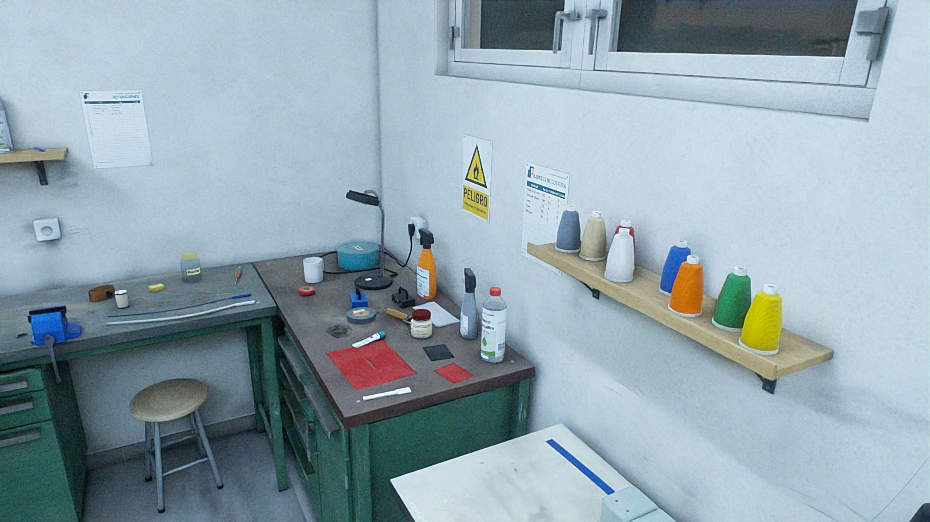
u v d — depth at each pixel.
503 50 1.938
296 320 2.173
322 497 2.134
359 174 2.883
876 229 0.961
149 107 2.378
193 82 2.424
